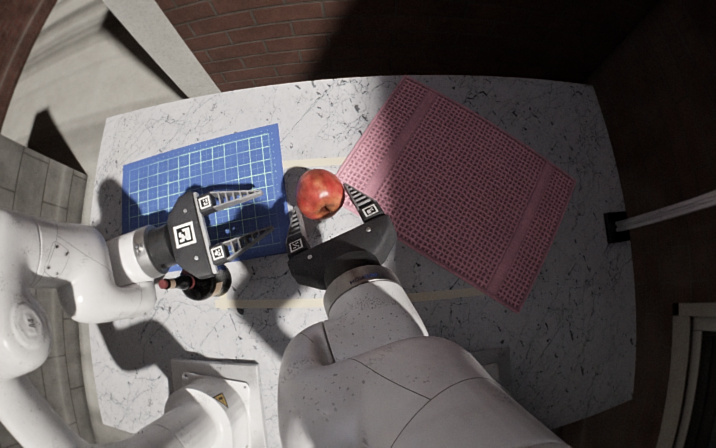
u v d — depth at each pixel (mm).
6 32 1339
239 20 780
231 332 509
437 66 1045
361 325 245
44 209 1112
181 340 506
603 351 484
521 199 541
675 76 578
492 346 497
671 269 667
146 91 1529
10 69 1534
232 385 472
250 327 511
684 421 491
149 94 1524
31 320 176
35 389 219
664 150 682
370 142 565
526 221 533
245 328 510
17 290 176
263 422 467
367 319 248
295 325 511
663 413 582
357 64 1035
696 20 427
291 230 404
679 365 573
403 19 821
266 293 521
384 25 847
